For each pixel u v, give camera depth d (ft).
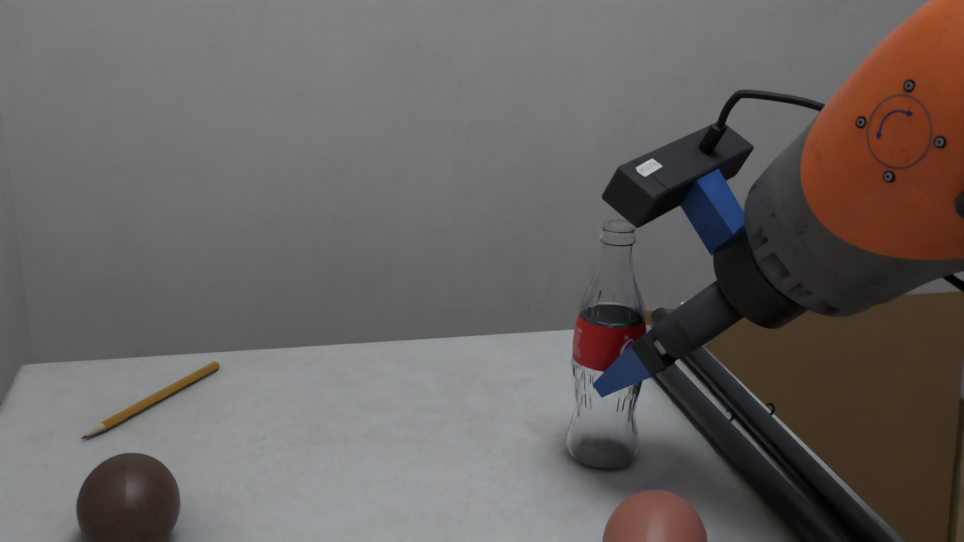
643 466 2.476
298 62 3.494
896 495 4.476
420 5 3.518
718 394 2.814
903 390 4.377
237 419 2.656
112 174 3.484
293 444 2.540
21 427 2.592
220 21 3.401
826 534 2.115
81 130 3.419
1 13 3.259
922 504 4.513
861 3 3.847
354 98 3.571
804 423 4.309
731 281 2.046
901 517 4.504
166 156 3.502
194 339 3.726
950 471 4.509
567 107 3.739
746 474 2.399
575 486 2.384
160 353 3.716
